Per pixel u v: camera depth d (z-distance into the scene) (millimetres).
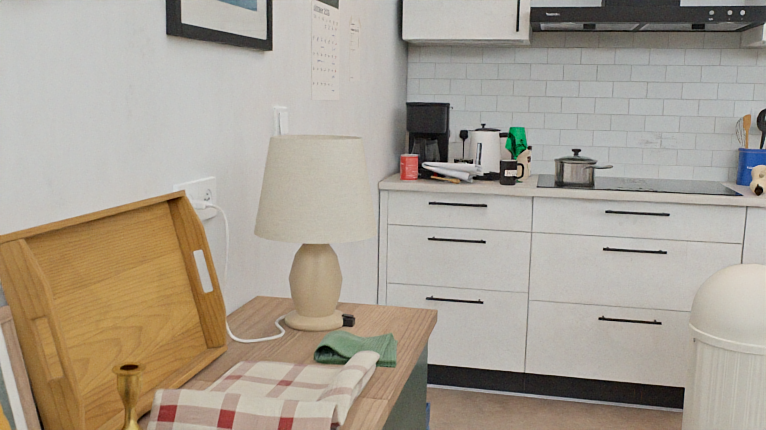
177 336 1343
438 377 3361
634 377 3109
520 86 3594
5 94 995
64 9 1105
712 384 2221
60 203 1119
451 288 3219
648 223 3010
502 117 3633
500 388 3308
